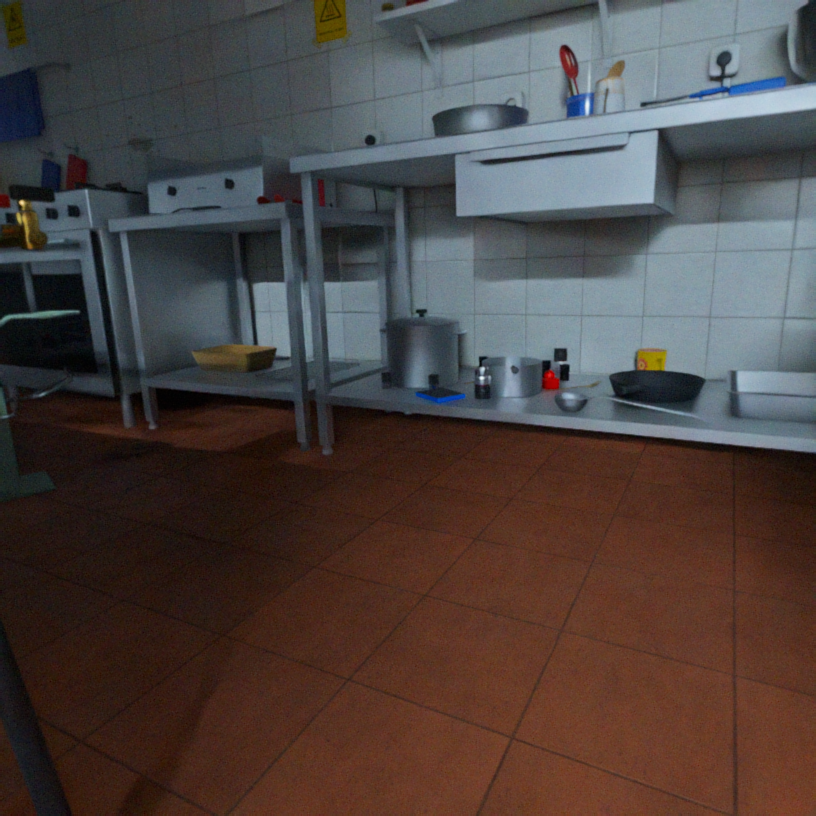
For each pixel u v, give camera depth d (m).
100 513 1.498
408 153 1.520
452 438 2.047
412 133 2.195
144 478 1.743
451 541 1.289
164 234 2.339
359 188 2.348
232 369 2.287
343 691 0.844
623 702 0.807
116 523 1.435
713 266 1.836
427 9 1.833
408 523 1.386
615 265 1.968
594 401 1.663
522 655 0.909
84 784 0.703
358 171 1.797
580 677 0.858
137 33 2.700
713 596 1.051
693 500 1.466
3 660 0.498
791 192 1.704
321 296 1.802
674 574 1.128
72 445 2.103
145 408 2.281
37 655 0.945
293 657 0.921
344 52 2.250
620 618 0.995
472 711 0.799
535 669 0.877
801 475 1.609
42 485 1.696
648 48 1.789
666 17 1.751
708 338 1.887
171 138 2.744
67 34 2.907
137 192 2.266
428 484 1.627
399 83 2.176
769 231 1.749
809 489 1.512
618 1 1.799
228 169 1.979
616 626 0.974
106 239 2.125
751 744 0.731
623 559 1.190
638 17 1.784
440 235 2.233
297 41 2.332
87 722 0.801
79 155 3.058
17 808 0.674
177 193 2.102
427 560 1.210
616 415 1.508
